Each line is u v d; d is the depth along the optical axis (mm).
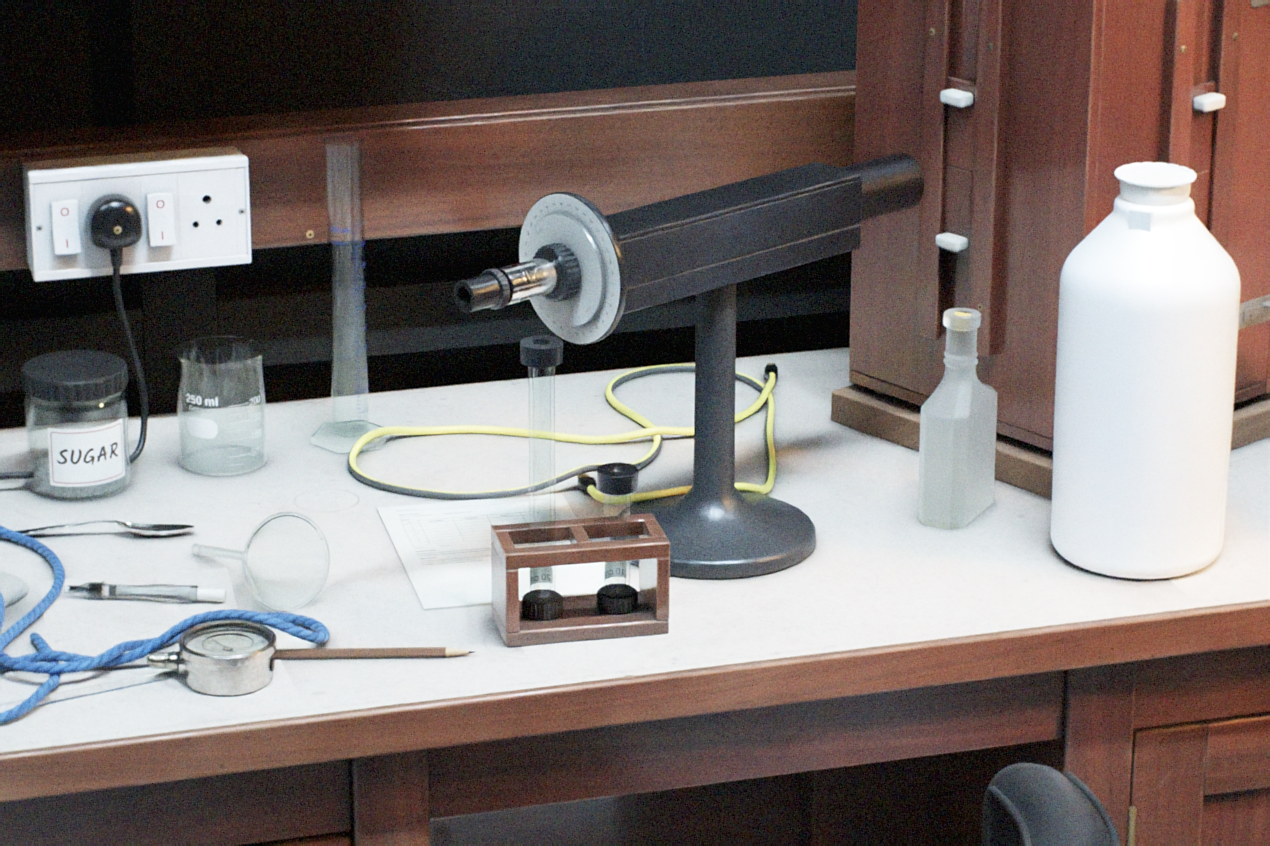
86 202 3003
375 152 3110
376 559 2879
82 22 3089
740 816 3430
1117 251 2784
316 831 2668
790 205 2843
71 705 2622
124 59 3106
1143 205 2785
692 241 2782
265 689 2650
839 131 3228
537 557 2701
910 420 3103
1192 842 2892
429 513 2966
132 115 3110
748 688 2699
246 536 2922
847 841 3436
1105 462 2815
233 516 2962
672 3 3237
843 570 2863
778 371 3294
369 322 3222
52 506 2980
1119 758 2844
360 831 2672
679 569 2844
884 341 3119
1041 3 2905
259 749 2600
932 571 2862
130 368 3172
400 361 3270
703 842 3428
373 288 3213
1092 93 2890
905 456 3096
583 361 3322
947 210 3022
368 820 2671
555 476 3005
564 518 2957
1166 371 2781
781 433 3146
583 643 2729
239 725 2594
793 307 3337
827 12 3283
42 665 2645
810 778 3411
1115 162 2930
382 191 3123
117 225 2993
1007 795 2399
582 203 2710
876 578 2848
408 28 3174
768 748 2756
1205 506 2835
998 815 2403
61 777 2562
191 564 2867
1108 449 2811
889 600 2808
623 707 2674
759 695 2704
